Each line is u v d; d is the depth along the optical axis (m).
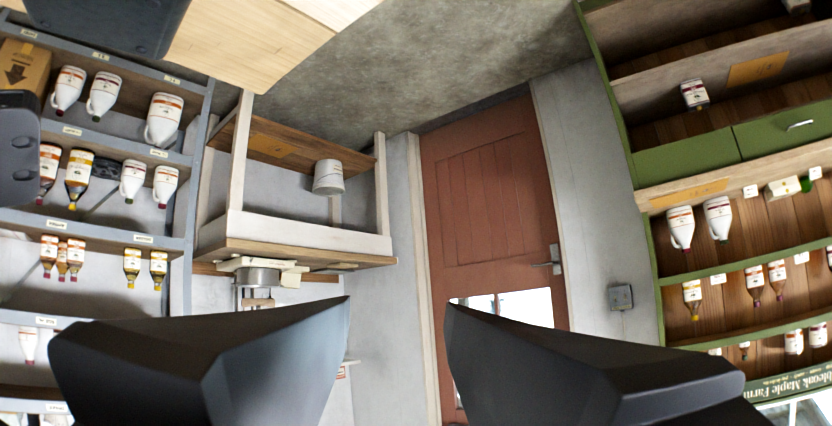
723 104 1.250
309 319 0.068
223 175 1.991
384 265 2.243
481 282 2.030
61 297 1.096
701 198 1.129
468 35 1.552
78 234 0.963
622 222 1.514
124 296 1.369
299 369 0.064
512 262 1.937
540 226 1.883
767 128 0.807
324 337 0.079
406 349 2.134
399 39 1.551
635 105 1.322
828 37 0.694
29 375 0.852
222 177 1.983
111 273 1.339
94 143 1.064
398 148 2.457
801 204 0.977
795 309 0.931
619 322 1.440
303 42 0.353
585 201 1.642
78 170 1.038
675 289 1.298
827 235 0.878
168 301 1.551
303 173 2.428
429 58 1.705
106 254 1.337
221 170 1.985
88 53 1.043
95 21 0.172
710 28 1.245
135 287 1.429
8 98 0.082
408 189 2.339
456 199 2.243
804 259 0.842
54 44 0.902
